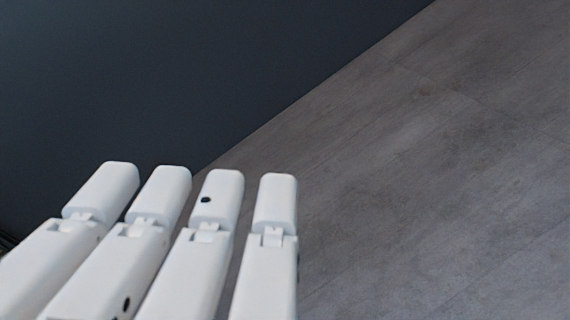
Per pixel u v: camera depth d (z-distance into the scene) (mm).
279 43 668
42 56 564
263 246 111
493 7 613
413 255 386
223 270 105
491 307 318
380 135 538
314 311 399
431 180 439
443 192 419
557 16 521
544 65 472
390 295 369
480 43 566
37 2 533
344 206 480
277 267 99
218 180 136
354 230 446
